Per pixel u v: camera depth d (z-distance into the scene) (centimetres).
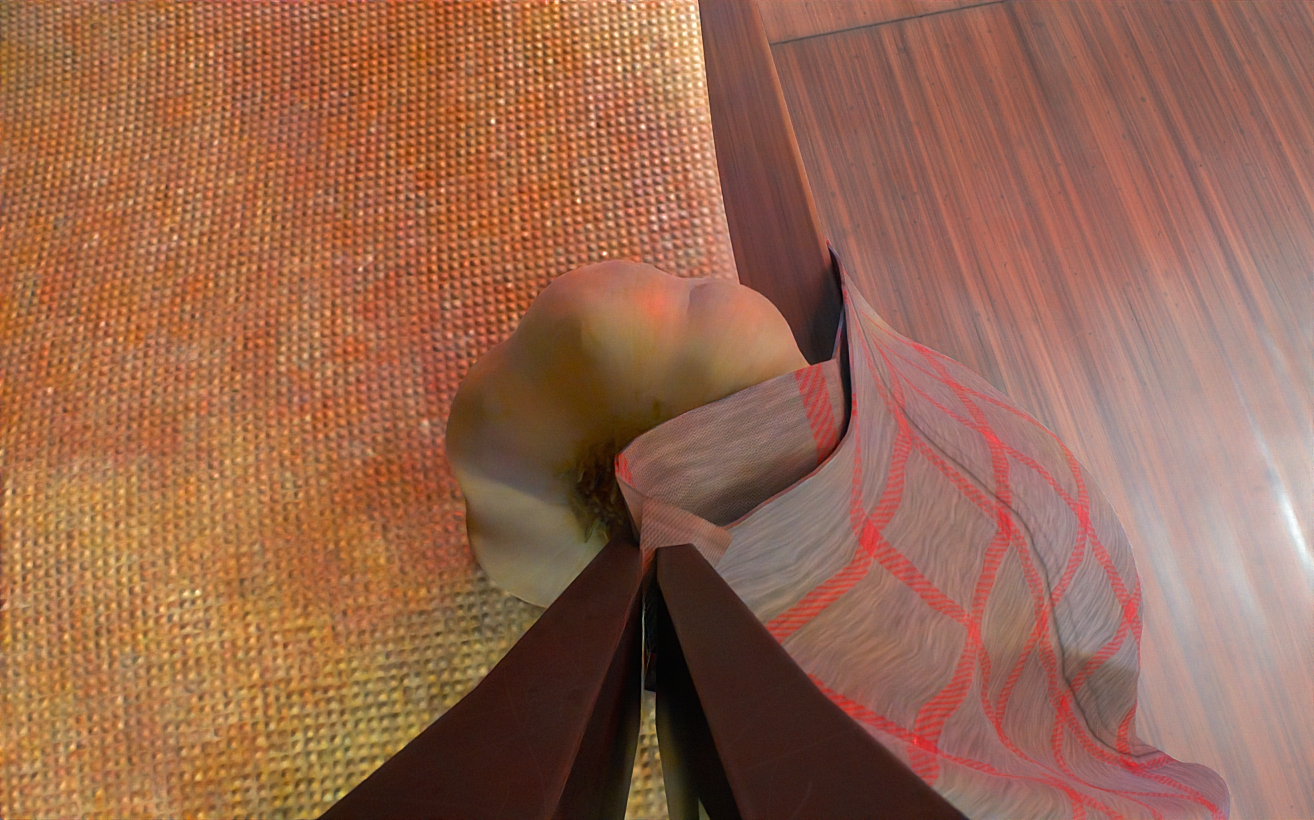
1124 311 116.7
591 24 19.8
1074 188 122.1
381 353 17.7
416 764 8.0
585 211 18.4
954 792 13.6
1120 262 118.8
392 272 18.2
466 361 17.6
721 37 19.8
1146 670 103.7
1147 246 119.3
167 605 16.3
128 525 16.7
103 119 19.4
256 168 19.0
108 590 16.4
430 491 16.8
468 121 19.2
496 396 13.6
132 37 20.0
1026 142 124.4
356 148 19.1
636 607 10.7
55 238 18.6
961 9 131.2
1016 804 14.2
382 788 7.7
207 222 18.6
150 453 17.1
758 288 18.0
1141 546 107.8
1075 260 119.0
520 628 16.0
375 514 16.7
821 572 14.2
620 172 18.7
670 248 18.1
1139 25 129.7
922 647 15.1
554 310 13.4
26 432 17.3
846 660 14.3
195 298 18.1
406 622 16.1
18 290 18.2
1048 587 20.1
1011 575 18.4
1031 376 114.4
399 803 7.6
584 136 18.9
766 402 13.1
